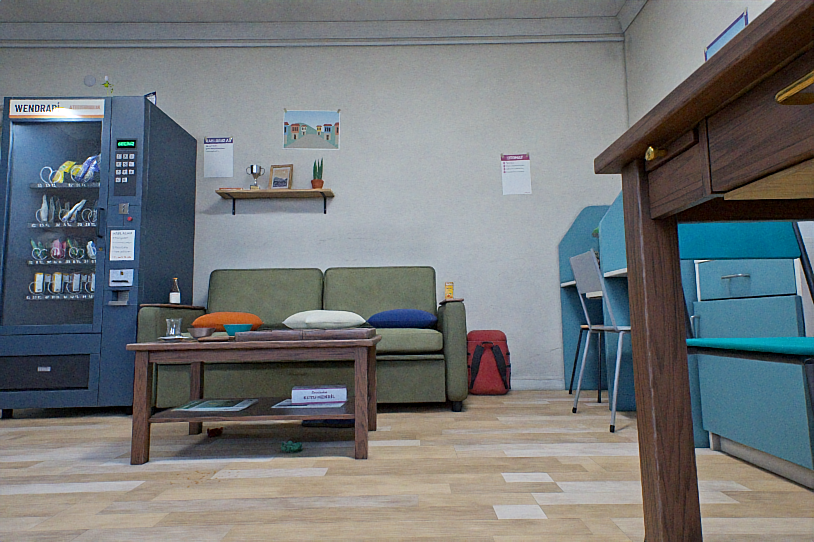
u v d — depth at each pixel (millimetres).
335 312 2927
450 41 3805
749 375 1661
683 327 712
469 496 1438
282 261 3644
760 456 1693
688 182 628
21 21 3731
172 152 3308
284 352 1887
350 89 3781
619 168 788
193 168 3623
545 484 1533
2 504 1467
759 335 1610
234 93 3775
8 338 2831
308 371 2728
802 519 1263
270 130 3746
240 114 3759
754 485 1512
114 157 2941
